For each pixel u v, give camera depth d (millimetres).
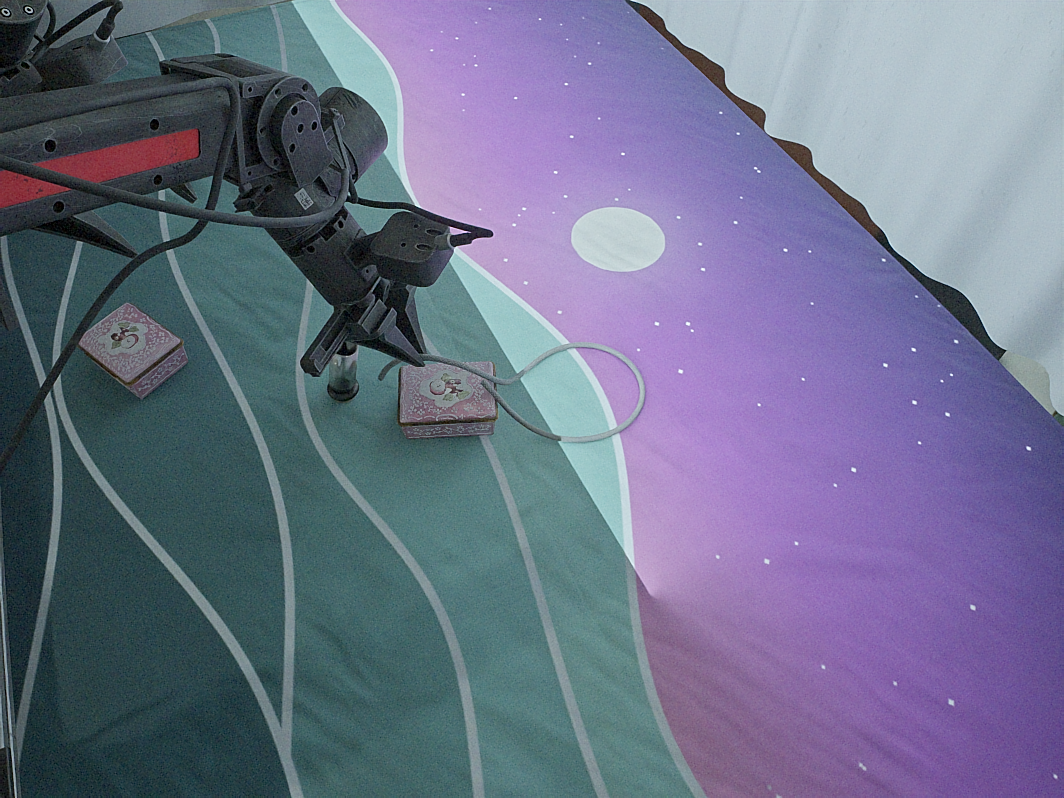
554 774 527
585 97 1015
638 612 598
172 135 398
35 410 423
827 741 541
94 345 699
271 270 813
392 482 663
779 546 633
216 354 743
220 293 792
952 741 541
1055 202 671
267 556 619
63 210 355
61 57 495
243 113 440
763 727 547
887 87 795
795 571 620
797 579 616
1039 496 664
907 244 831
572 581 612
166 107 388
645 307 790
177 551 620
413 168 919
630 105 1006
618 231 858
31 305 778
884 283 818
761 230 864
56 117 309
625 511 650
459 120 979
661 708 554
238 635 580
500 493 658
